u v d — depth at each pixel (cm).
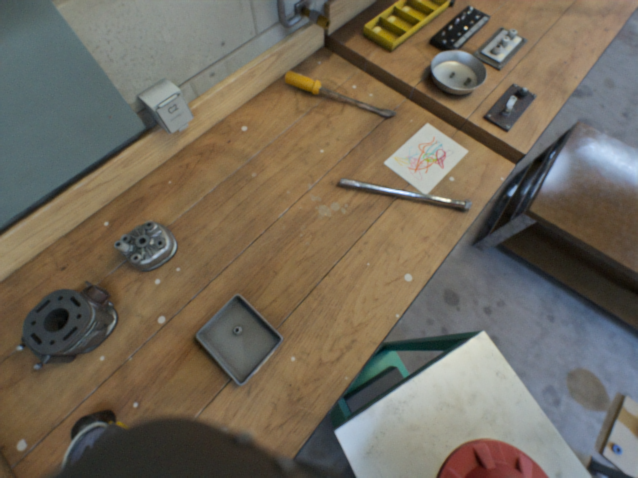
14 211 49.0
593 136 129.3
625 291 130.4
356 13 86.6
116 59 48.8
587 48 83.1
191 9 52.7
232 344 52.1
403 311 55.3
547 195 116.8
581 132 130.0
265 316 54.5
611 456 118.2
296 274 57.8
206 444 6.6
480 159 69.6
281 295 56.1
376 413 49.8
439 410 50.2
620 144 127.7
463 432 49.0
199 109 65.6
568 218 112.9
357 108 75.3
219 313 53.1
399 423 49.3
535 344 136.3
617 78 207.7
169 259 58.2
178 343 52.4
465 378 52.2
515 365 132.6
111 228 61.0
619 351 135.7
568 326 139.7
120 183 62.3
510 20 87.6
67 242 59.6
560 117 192.2
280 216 63.0
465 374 52.5
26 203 49.6
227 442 6.9
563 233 112.2
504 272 149.8
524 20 87.7
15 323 53.3
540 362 133.2
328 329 53.8
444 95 74.9
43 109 43.1
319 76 79.6
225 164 67.8
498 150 72.1
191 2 51.9
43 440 46.5
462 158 69.6
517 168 175.5
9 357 51.1
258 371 50.9
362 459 47.3
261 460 6.4
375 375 116.5
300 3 69.7
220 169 67.2
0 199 46.3
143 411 48.2
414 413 49.9
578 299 144.9
